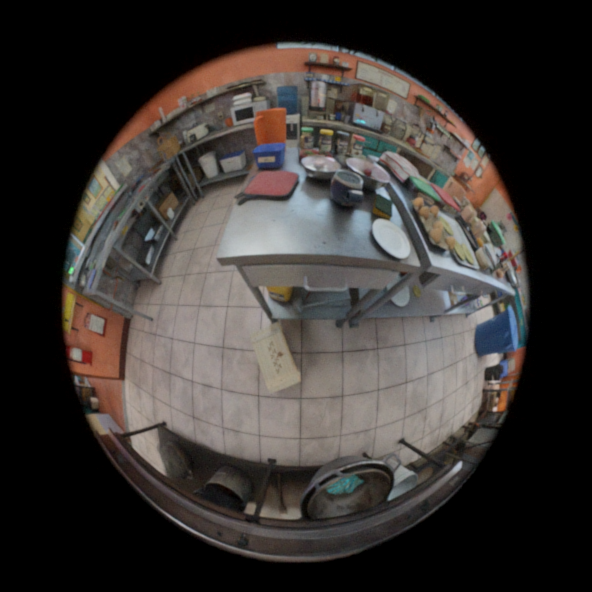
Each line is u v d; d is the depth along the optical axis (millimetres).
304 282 419
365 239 354
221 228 1532
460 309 955
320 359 1091
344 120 954
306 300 982
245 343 1131
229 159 1429
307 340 1138
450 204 352
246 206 400
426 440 738
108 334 755
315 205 394
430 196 366
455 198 384
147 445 662
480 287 369
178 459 542
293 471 696
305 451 847
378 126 917
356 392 997
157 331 1142
